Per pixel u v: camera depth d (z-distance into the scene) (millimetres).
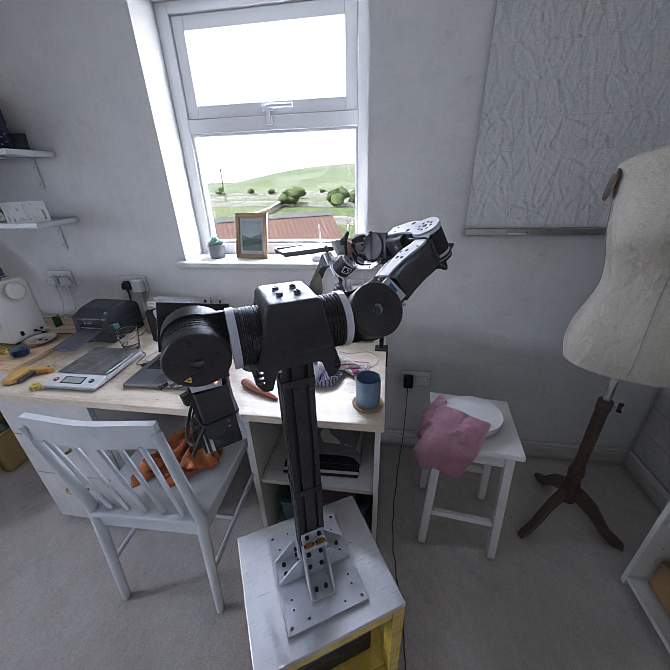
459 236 1348
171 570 1299
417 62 1124
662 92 1047
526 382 1592
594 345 1038
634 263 916
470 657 1041
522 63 1069
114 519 1058
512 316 1460
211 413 565
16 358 1368
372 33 1108
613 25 999
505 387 1621
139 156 1402
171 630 1126
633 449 1648
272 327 497
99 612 1179
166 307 1327
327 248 944
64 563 1334
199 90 1453
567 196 1209
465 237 1346
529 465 1707
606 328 1006
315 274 961
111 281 1701
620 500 1514
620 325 981
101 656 1069
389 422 1828
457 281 1429
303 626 741
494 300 1441
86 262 1673
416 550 1340
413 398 1733
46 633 1128
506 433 1155
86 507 1028
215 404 560
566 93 1084
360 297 565
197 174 1558
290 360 532
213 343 476
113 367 1232
